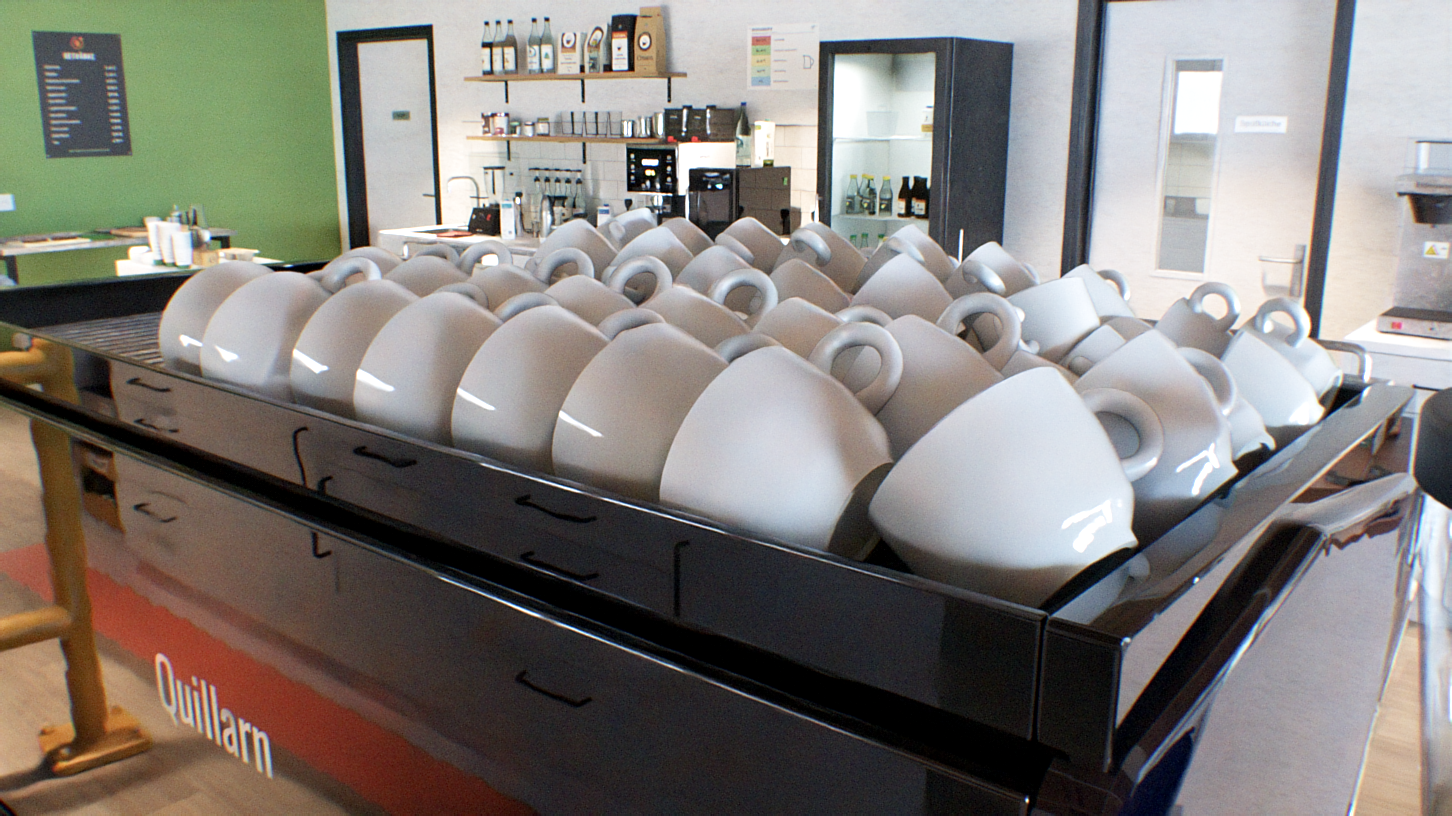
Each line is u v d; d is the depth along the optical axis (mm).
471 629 477
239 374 618
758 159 5571
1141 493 445
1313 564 443
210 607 622
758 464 411
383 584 511
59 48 6596
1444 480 364
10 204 6524
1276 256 4520
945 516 382
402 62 7617
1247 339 580
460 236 6547
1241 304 4636
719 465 416
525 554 471
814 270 697
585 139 6259
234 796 649
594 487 447
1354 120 4164
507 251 725
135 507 659
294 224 7925
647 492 460
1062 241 4936
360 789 558
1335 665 507
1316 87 4320
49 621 781
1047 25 4806
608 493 439
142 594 675
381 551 510
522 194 6950
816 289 682
